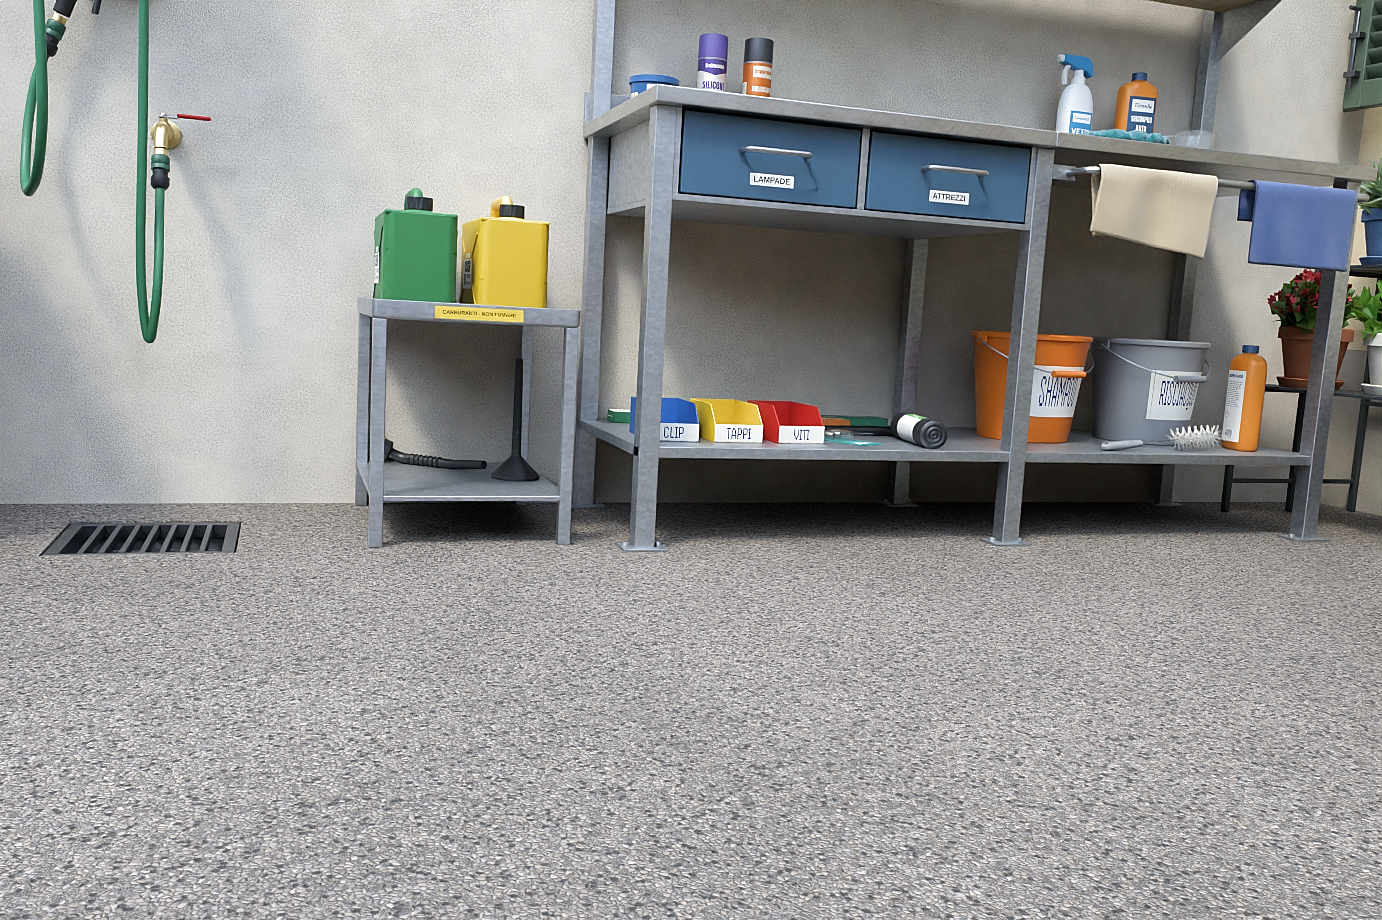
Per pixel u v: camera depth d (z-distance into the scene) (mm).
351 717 1283
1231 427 2818
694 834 1042
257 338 2474
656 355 2205
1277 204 2512
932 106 2904
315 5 2423
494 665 1491
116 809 1033
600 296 2644
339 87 2458
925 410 3017
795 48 2769
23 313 2330
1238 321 3300
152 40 2337
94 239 2351
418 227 2240
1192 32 3118
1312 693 1572
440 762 1172
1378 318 2833
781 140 2229
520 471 2408
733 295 2804
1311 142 3294
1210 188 2444
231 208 2424
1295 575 2363
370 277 2530
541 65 2585
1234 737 1380
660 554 2219
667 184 2167
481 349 2628
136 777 1101
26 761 1125
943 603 1956
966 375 3041
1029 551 2456
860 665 1578
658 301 2192
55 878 911
